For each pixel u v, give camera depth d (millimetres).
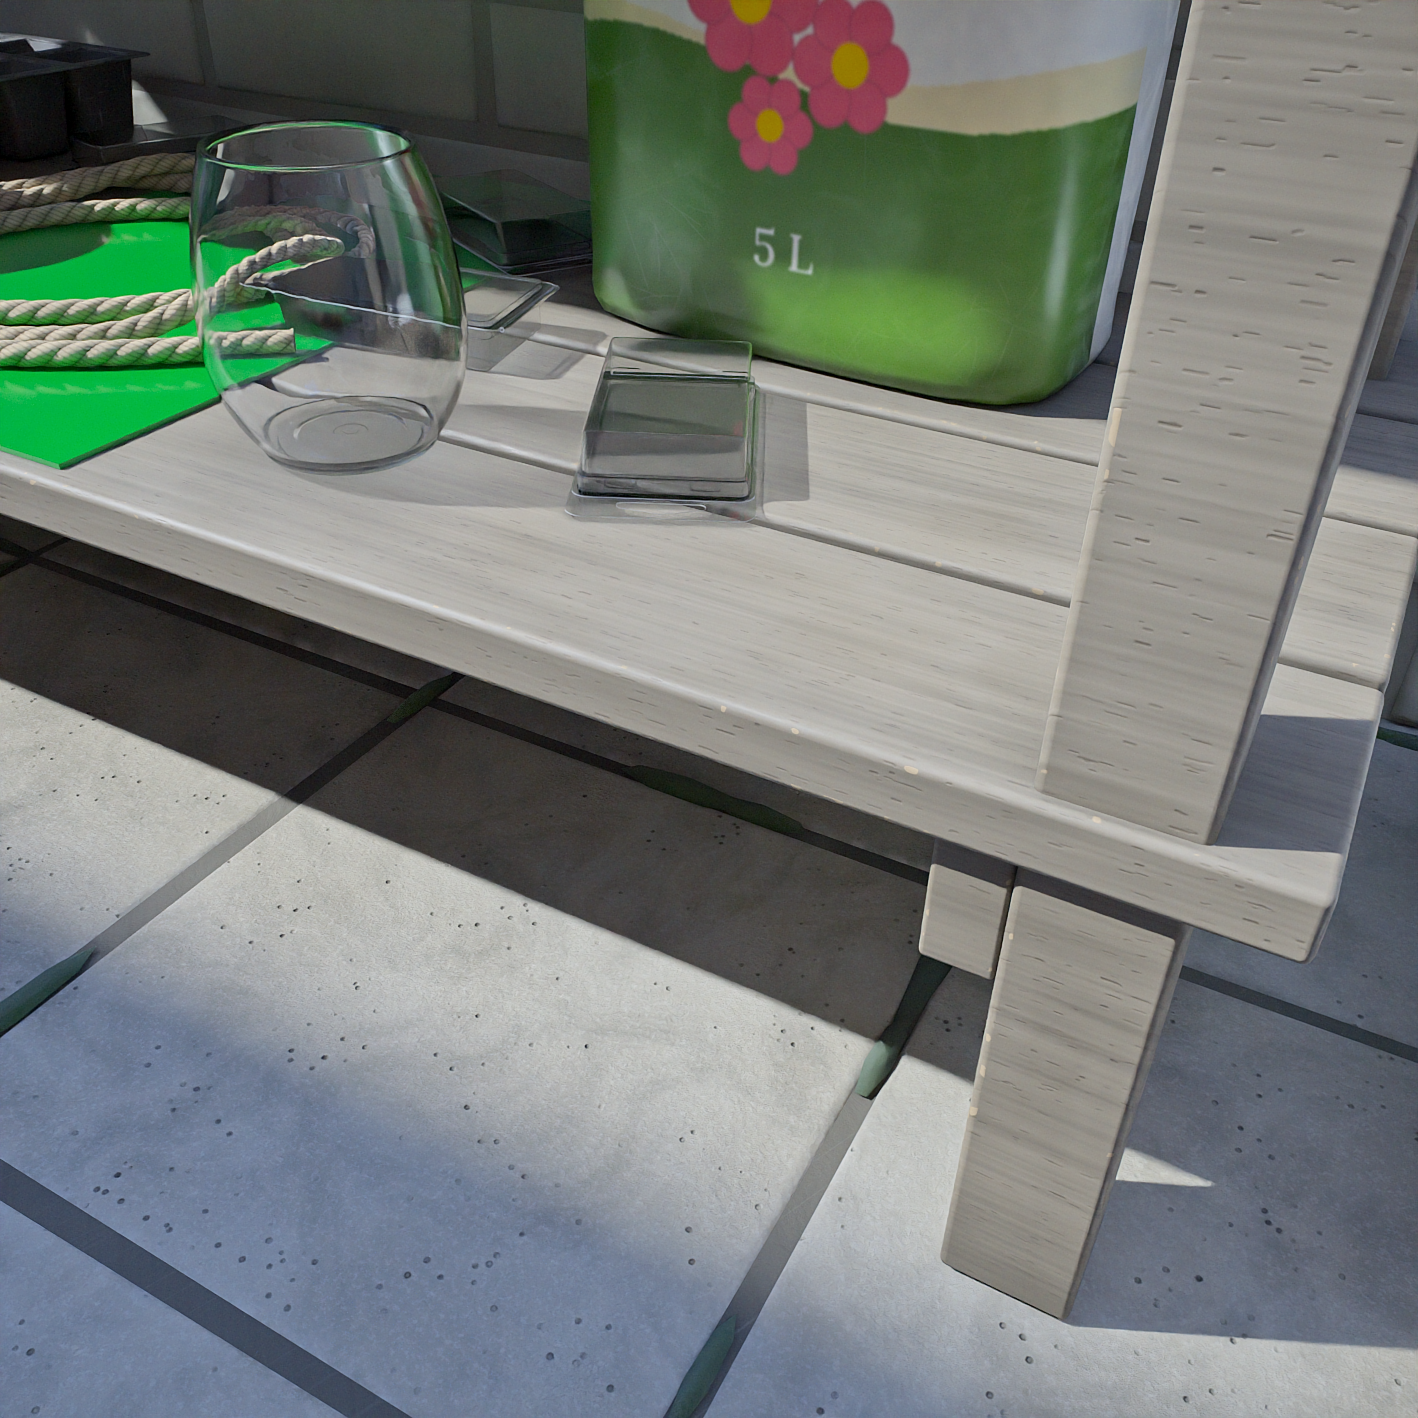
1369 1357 420
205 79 879
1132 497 277
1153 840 313
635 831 622
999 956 365
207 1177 466
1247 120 233
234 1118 486
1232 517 269
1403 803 650
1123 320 618
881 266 513
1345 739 347
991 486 469
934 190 488
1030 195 476
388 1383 407
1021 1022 368
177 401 510
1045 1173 394
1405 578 420
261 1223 451
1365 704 361
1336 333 243
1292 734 349
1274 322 247
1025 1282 424
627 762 667
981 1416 403
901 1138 484
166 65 885
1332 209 234
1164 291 254
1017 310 498
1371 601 407
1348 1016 537
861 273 519
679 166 539
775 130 509
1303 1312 432
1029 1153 393
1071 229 485
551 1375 410
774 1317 427
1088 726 310
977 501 459
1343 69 223
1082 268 498
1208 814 306
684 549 426
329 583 410
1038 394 521
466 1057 511
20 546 832
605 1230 451
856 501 457
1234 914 311
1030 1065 375
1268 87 229
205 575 438
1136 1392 410
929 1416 402
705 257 553
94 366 538
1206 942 569
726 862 605
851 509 452
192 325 580
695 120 526
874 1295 434
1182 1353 420
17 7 923
